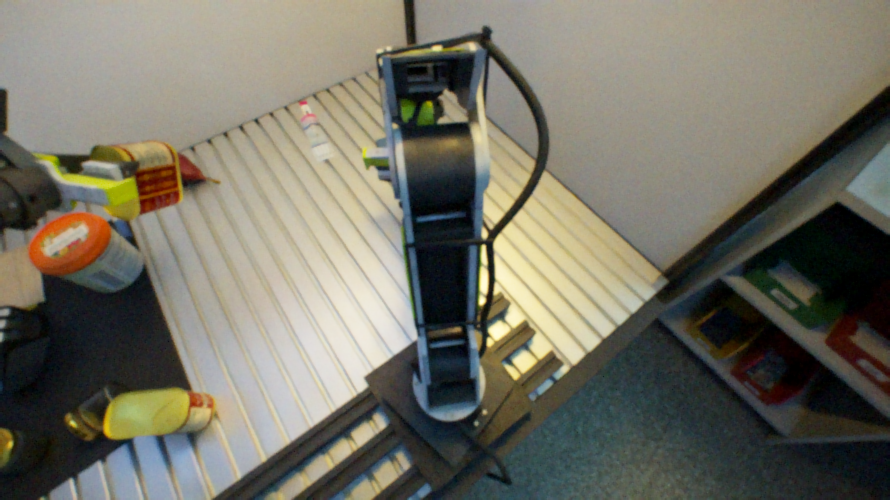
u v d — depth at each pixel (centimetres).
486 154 24.8
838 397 124.4
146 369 58.9
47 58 58.8
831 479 129.7
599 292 67.2
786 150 43.2
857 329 105.6
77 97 64.8
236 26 72.1
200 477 52.1
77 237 58.1
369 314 64.5
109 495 51.0
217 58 74.1
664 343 153.6
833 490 128.0
